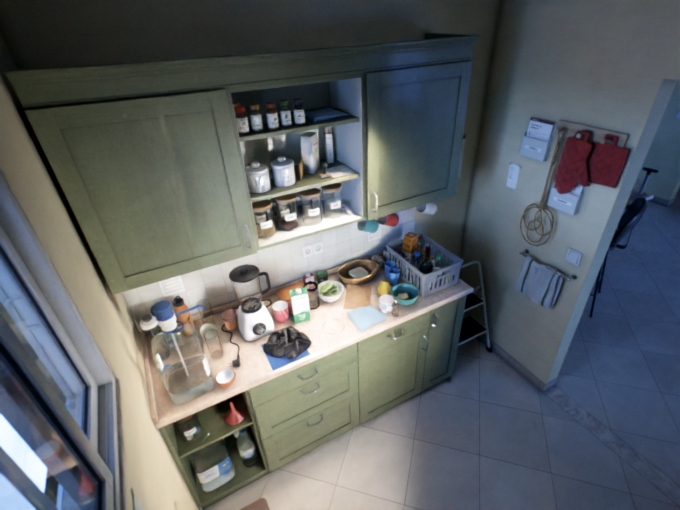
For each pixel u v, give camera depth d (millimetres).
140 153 1357
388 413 2652
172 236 1548
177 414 1671
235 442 2384
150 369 1867
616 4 1716
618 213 2032
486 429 2535
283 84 1494
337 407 2266
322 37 1803
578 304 2343
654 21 1619
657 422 2554
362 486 2259
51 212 1156
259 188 1704
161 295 2010
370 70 1635
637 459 2355
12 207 894
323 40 1812
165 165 1413
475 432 2520
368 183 1890
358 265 2513
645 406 2653
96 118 1244
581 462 2346
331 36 1821
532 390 2778
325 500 2202
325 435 2353
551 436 2486
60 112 1195
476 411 2647
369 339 2112
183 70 1309
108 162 1323
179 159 1427
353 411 2369
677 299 3564
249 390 1843
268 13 1651
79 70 1170
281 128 1622
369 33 1903
